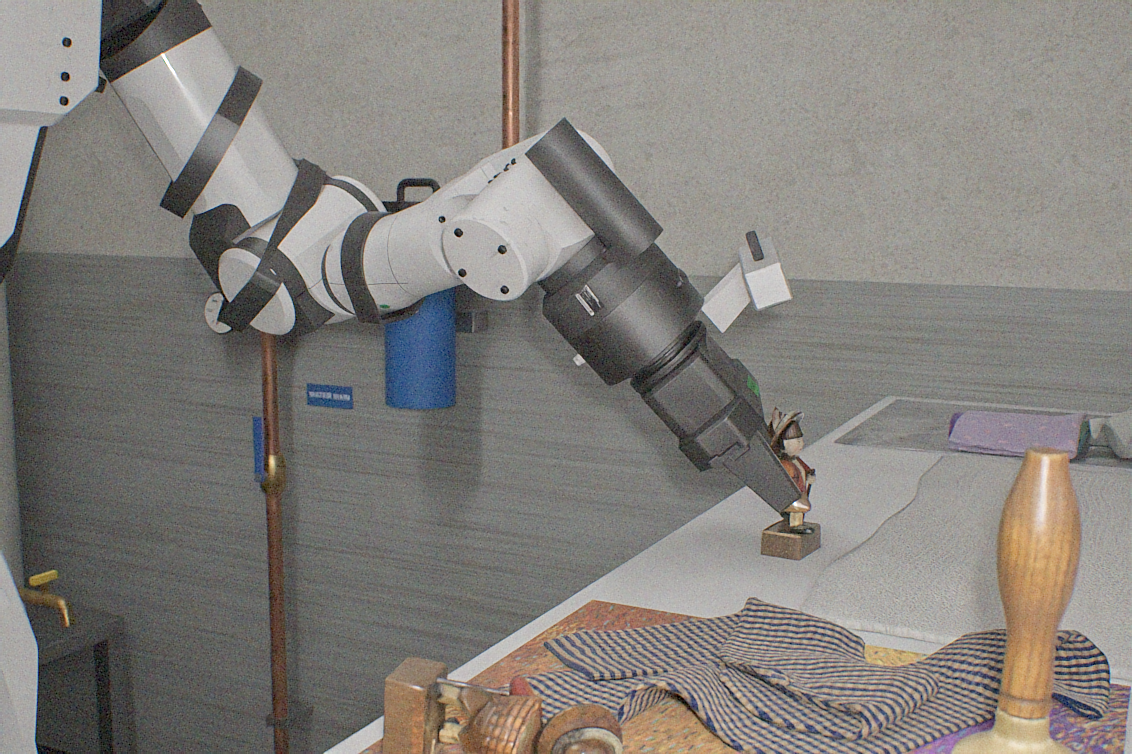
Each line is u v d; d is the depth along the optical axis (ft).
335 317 3.216
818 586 2.526
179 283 6.800
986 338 4.923
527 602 6.060
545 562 5.983
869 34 4.968
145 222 6.853
